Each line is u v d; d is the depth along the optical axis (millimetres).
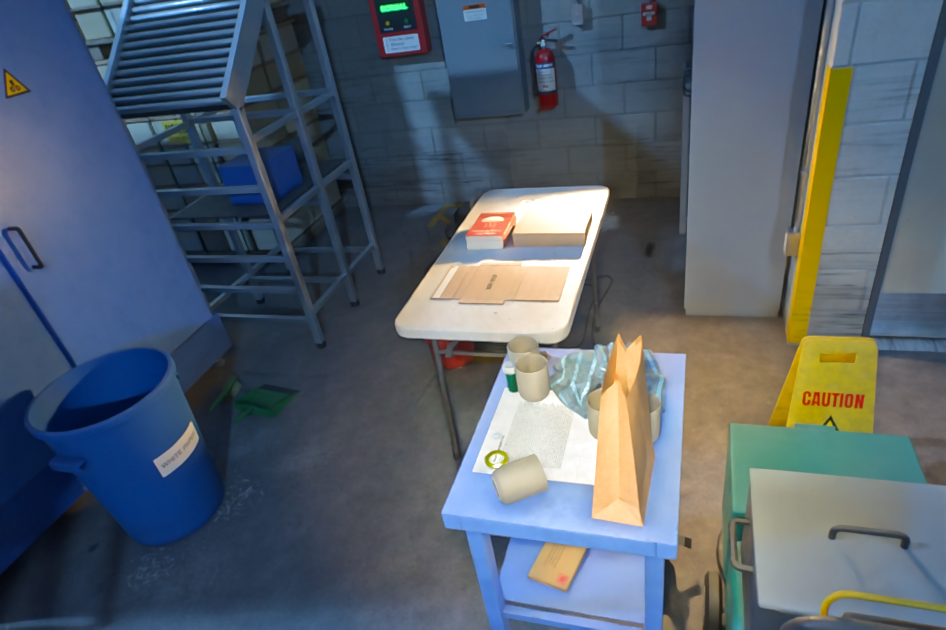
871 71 2175
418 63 4392
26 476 2417
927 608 804
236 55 2723
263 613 2122
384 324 3588
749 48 2441
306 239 4697
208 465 2501
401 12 4122
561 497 1329
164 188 4418
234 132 3983
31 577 2414
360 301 3859
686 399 2688
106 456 2130
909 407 2453
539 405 1584
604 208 2705
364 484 2559
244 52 2770
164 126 4058
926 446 2284
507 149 4583
